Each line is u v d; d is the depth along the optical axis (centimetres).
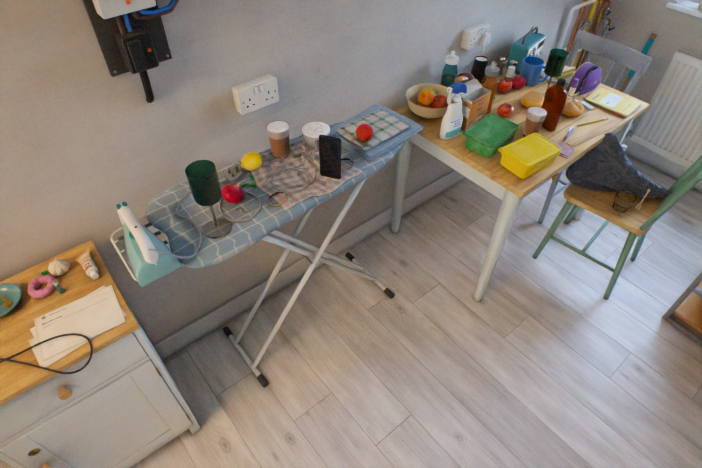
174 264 119.0
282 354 198.1
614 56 223.5
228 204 138.8
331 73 166.2
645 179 191.6
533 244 244.3
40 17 100.1
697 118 252.1
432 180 261.0
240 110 145.5
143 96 126.2
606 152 190.9
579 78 205.1
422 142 197.0
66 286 126.4
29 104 108.7
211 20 126.3
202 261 123.0
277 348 200.1
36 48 103.0
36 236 128.9
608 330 206.7
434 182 261.6
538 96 198.6
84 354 112.0
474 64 209.9
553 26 249.8
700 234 250.0
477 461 167.3
